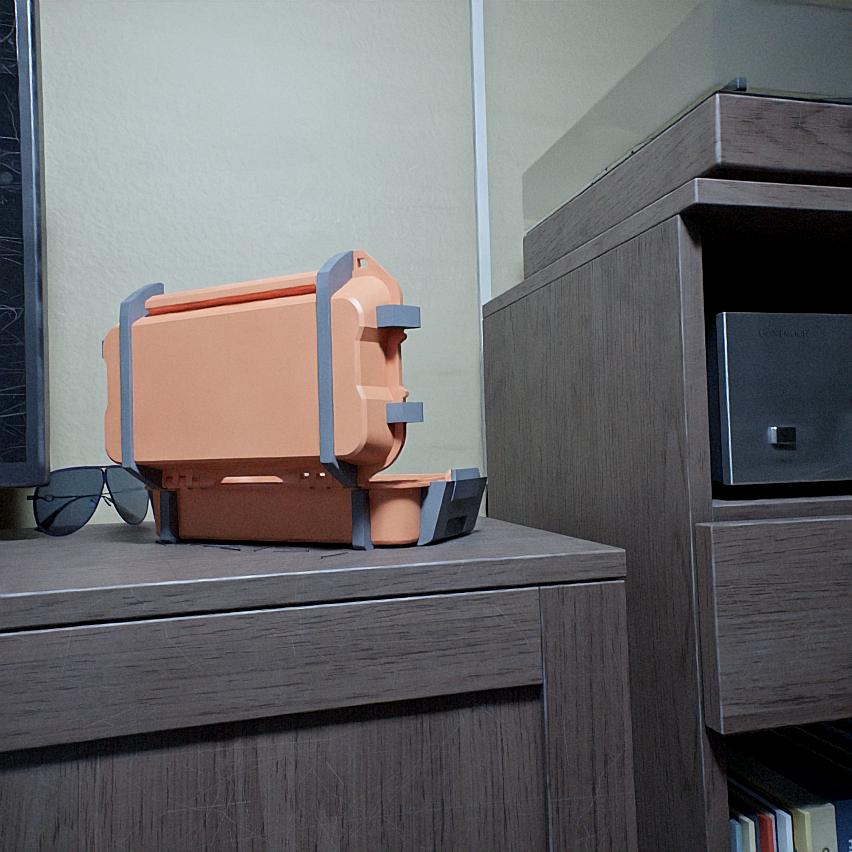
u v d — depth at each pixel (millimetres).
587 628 456
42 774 382
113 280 858
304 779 415
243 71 906
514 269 989
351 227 933
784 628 493
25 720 374
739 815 531
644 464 554
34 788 380
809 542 501
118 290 859
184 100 887
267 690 405
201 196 887
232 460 499
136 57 875
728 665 481
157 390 528
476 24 976
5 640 373
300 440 473
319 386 464
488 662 439
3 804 377
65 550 549
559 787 447
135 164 869
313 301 471
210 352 507
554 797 446
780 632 492
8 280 603
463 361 965
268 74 914
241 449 494
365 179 941
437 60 973
